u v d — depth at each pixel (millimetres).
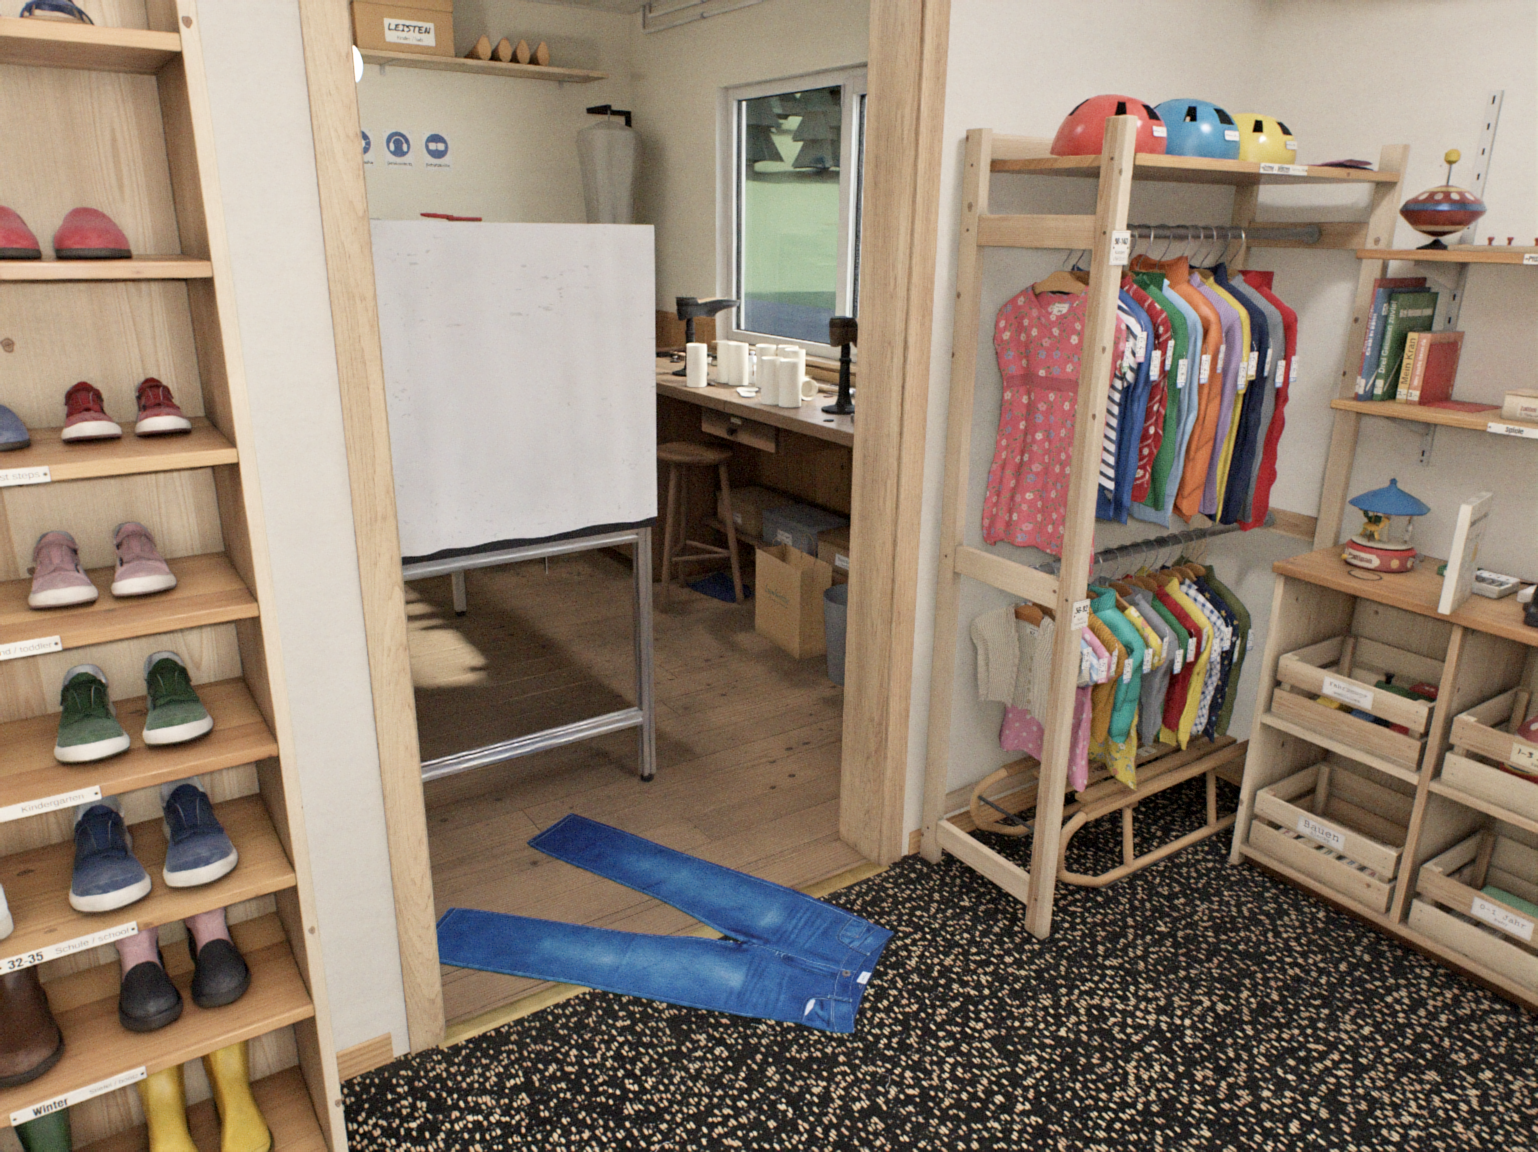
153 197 1428
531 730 3303
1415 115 2397
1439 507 2485
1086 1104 1926
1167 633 2395
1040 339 2184
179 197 1391
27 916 1399
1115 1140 1851
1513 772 2137
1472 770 2172
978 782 2731
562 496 2604
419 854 1915
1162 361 2104
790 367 3598
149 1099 1634
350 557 1724
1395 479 2371
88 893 1389
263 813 1648
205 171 1223
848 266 4173
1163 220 2611
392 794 1857
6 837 1526
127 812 1608
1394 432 2542
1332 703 2465
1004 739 2569
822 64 4049
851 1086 1958
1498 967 2190
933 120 2133
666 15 4899
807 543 4128
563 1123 1867
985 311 2360
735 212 4812
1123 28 2373
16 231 1206
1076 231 1991
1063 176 2387
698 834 2757
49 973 1605
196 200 1273
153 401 1388
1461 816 2390
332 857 1837
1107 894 2534
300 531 1670
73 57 1241
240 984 1567
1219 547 2977
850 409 3537
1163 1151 1830
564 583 4647
